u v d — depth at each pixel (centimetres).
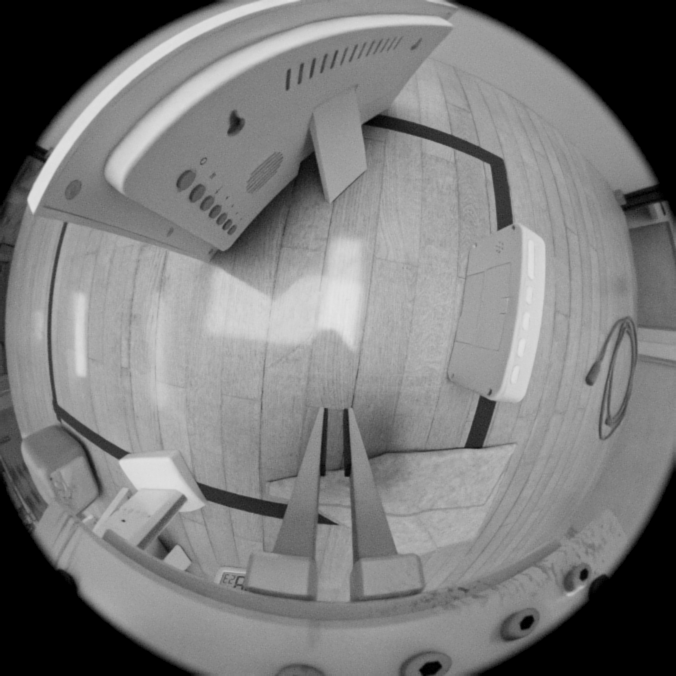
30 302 13.5
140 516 10.4
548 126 14.2
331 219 15.4
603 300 17.0
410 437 17.0
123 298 15.1
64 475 10.1
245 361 16.0
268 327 15.9
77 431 15.9
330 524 17.6
